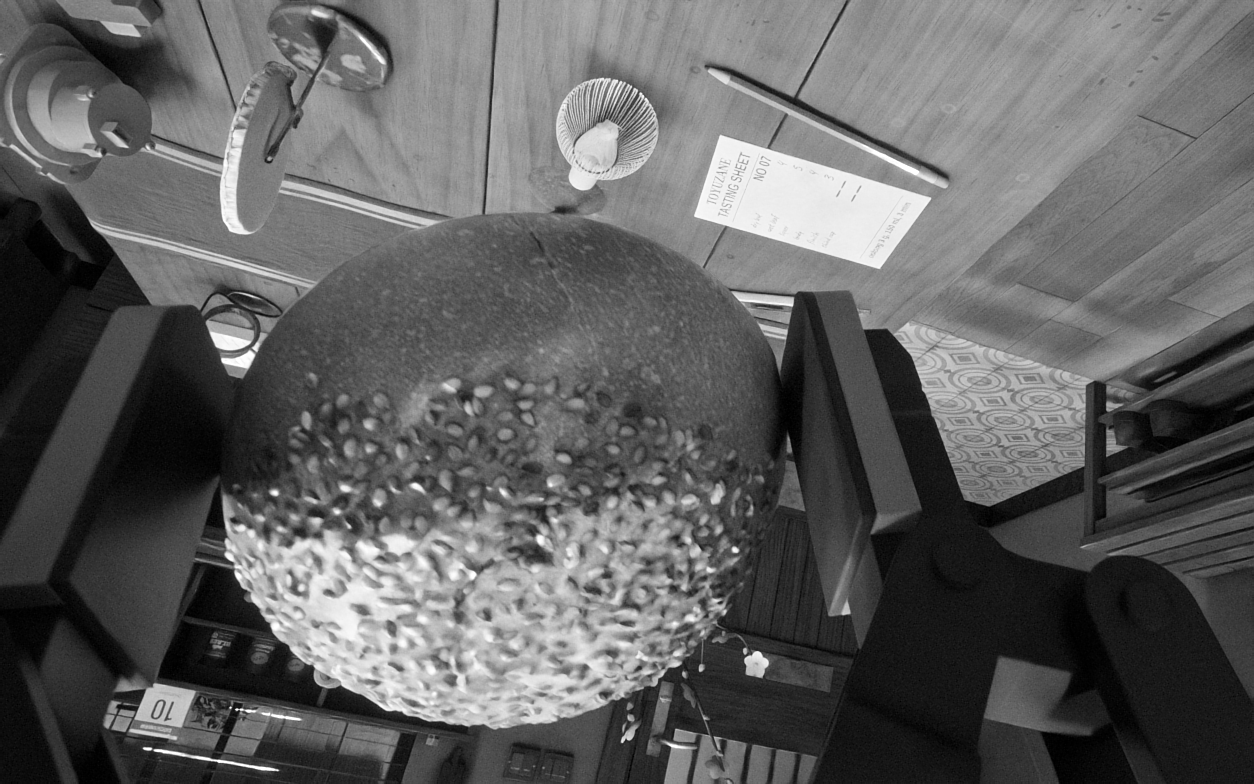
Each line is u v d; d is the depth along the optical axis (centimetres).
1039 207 183.1
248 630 249.2
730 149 61.0
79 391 9.3
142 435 9.3
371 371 9.9
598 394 10.3
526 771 267.5
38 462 9.2
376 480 9.9
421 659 10.7
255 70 61.9
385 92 61.7
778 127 59.1
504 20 53.7
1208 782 7.9
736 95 56.2
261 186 54.7
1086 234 188.6
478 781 264.2
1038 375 248.9
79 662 8.4
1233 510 187.7
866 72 52.7
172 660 248.1
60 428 9.0
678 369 10.9
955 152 57.6
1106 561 9.5
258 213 55.4
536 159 65.8
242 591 263.6
